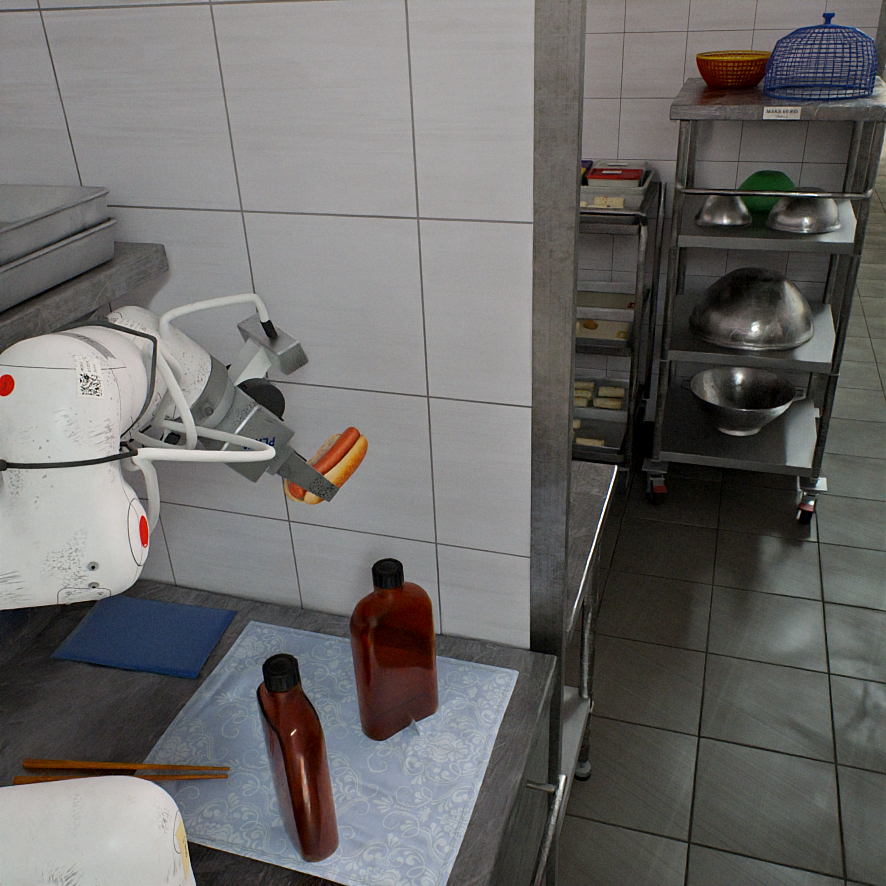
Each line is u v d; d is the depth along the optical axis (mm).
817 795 1928
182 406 640
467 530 1059
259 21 844
